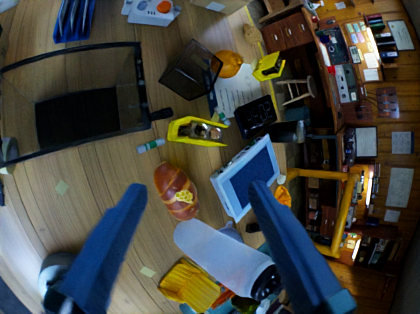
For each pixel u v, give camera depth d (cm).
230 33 43.4
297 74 236.9
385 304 74.5
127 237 8.4
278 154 56.2
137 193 10.9
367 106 153.9
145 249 31.1
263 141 45.0
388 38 94.0
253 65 48.7
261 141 44.6
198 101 37.8
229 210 41.2
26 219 17.4
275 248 7.4
